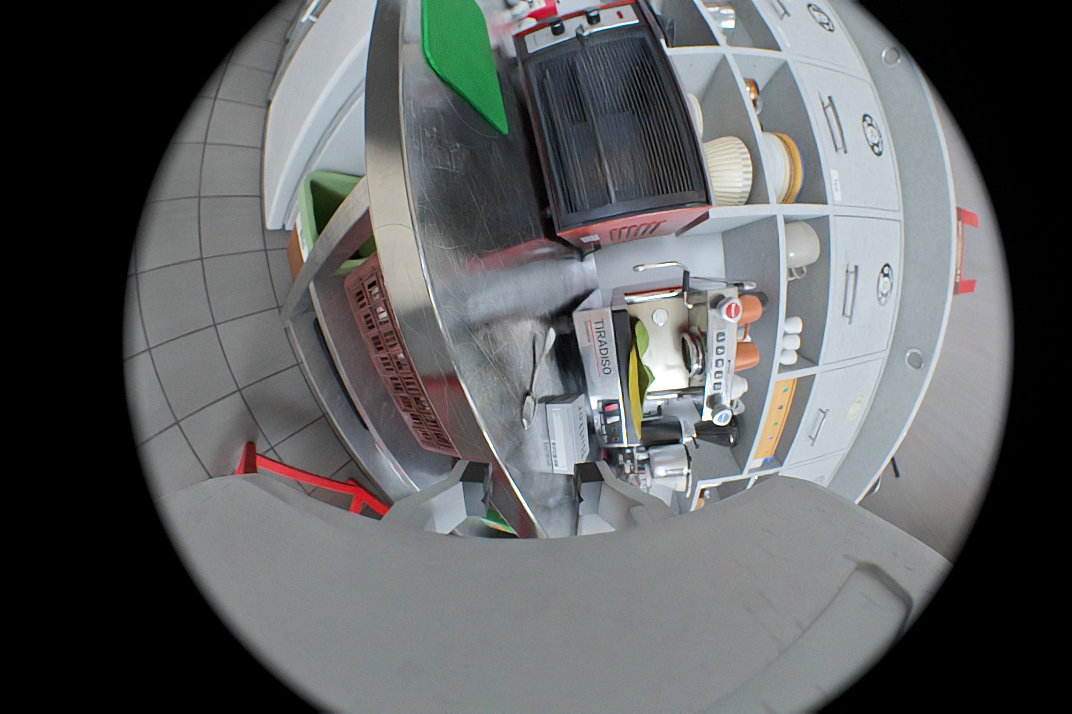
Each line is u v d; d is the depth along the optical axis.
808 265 0.377
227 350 0.192
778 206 0.305
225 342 0.187
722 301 0.293
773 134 0.275
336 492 0.422
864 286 0.276
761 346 0.475
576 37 0.188
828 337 0.354
